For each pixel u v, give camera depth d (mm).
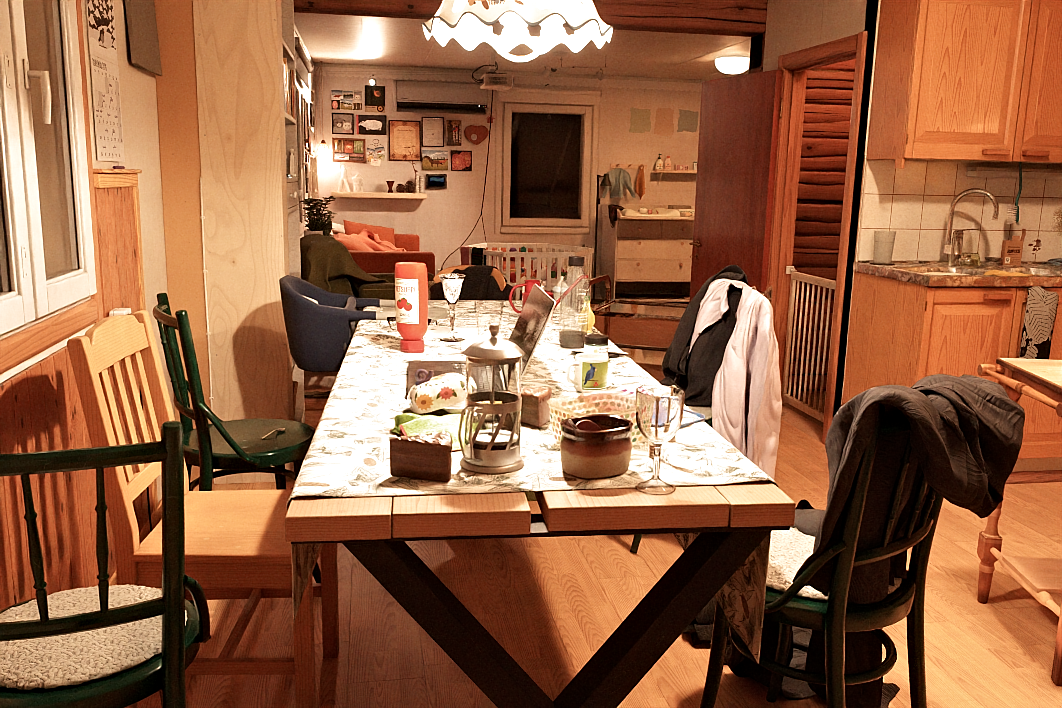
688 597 1425
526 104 8992
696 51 7264
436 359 2453
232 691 2191
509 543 3115
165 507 1349
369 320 3059
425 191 9006
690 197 9504
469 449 1536
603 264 9352
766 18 5019
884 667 1779
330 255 5148
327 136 8738
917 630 1885
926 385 1695
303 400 4505
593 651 2415
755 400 2871
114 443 1856
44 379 2102
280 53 3466
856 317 4092
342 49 7624
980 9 3658
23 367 2012
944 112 3717
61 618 1331
